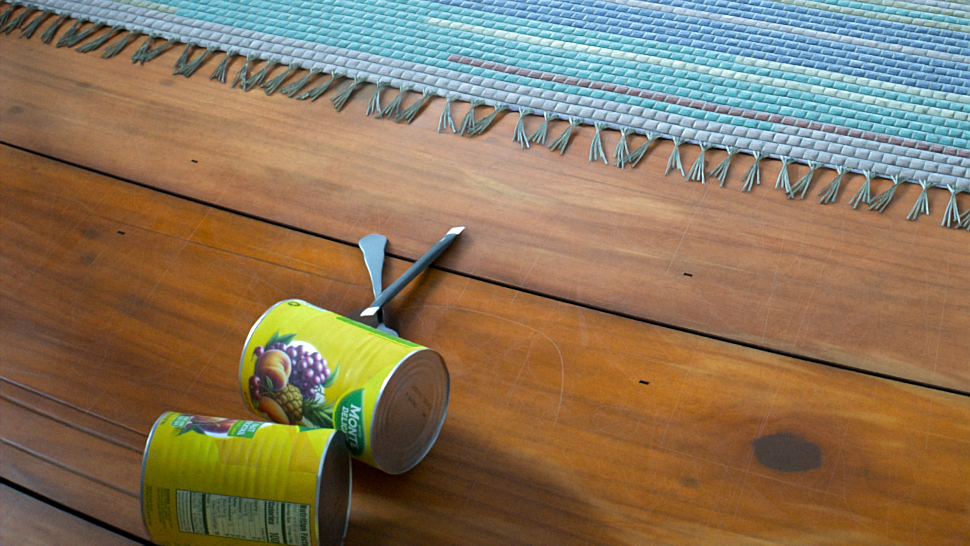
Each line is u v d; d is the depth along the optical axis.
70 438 0.863
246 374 0.843
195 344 0.941
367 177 1.097
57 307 0.966
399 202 1.072
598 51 1.235
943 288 0.991
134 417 0.882
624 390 0.913
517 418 0.892
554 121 1.159
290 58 1.231
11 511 0.809
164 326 0.954
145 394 0.899
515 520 0.823
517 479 0.850
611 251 1.027
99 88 1.195
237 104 1.177
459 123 1.157
